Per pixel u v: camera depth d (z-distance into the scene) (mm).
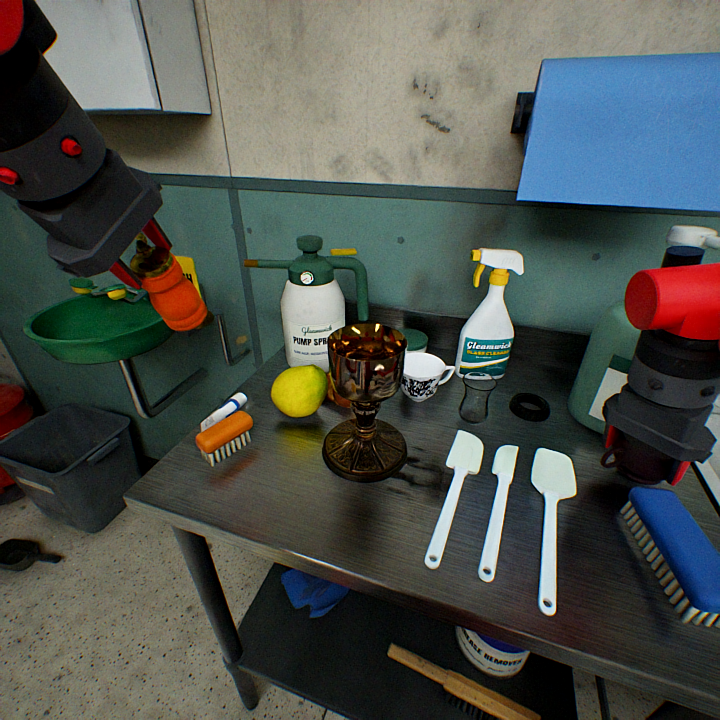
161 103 706
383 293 912
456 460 590
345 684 821
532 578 442
